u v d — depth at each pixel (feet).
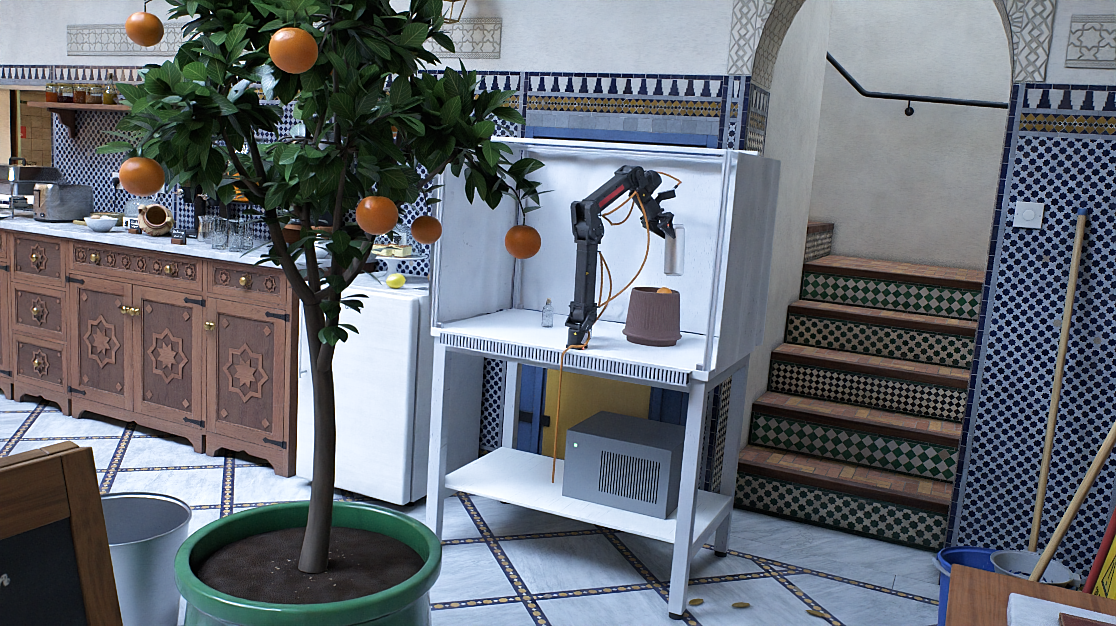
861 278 14.618
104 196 15.464
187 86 4.603
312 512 6.036
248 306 11.925
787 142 12.634
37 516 3.499
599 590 9.386
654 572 9.910
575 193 10.949
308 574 5.987
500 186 5.535
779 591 9.652
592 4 11.131
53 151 15.934
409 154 6.232
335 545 6.479
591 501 9.781
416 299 10.618
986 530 9.790
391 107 4.982
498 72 11.806
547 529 10.897
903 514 11.174
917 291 14.261
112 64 15.027
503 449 11.423
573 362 8.878
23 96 25.101
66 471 3.627
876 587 9.915
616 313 10.920
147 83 4.471
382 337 10.784
